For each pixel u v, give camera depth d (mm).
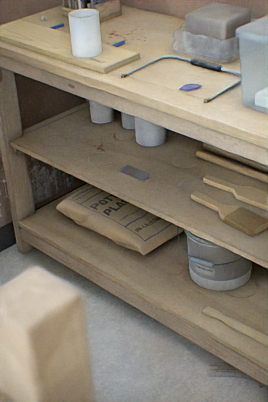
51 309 356
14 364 368
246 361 2185
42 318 351
